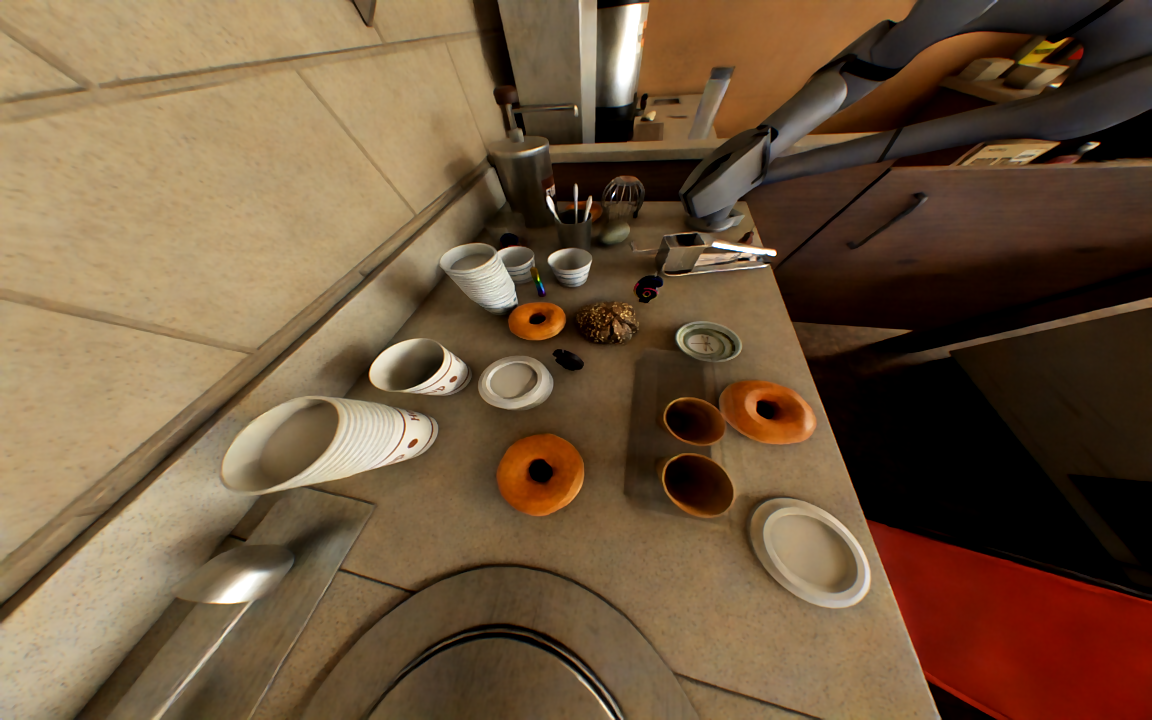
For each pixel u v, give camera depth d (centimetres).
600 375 33.6
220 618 21.7
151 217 19.2
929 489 88.0
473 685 17.7
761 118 144.7
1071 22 21.7
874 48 26.3
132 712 18.9
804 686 17.4
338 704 18.4
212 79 20.7
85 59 16.0
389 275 38.1
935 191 53.5
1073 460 77.0
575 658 18.6
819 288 88.4
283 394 28.0
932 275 75.2
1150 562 64.2
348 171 31.6
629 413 30.2
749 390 27.3
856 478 91.7
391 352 29.4
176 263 20.7
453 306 44.4
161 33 18.3
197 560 23.8
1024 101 25.9
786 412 26.2
